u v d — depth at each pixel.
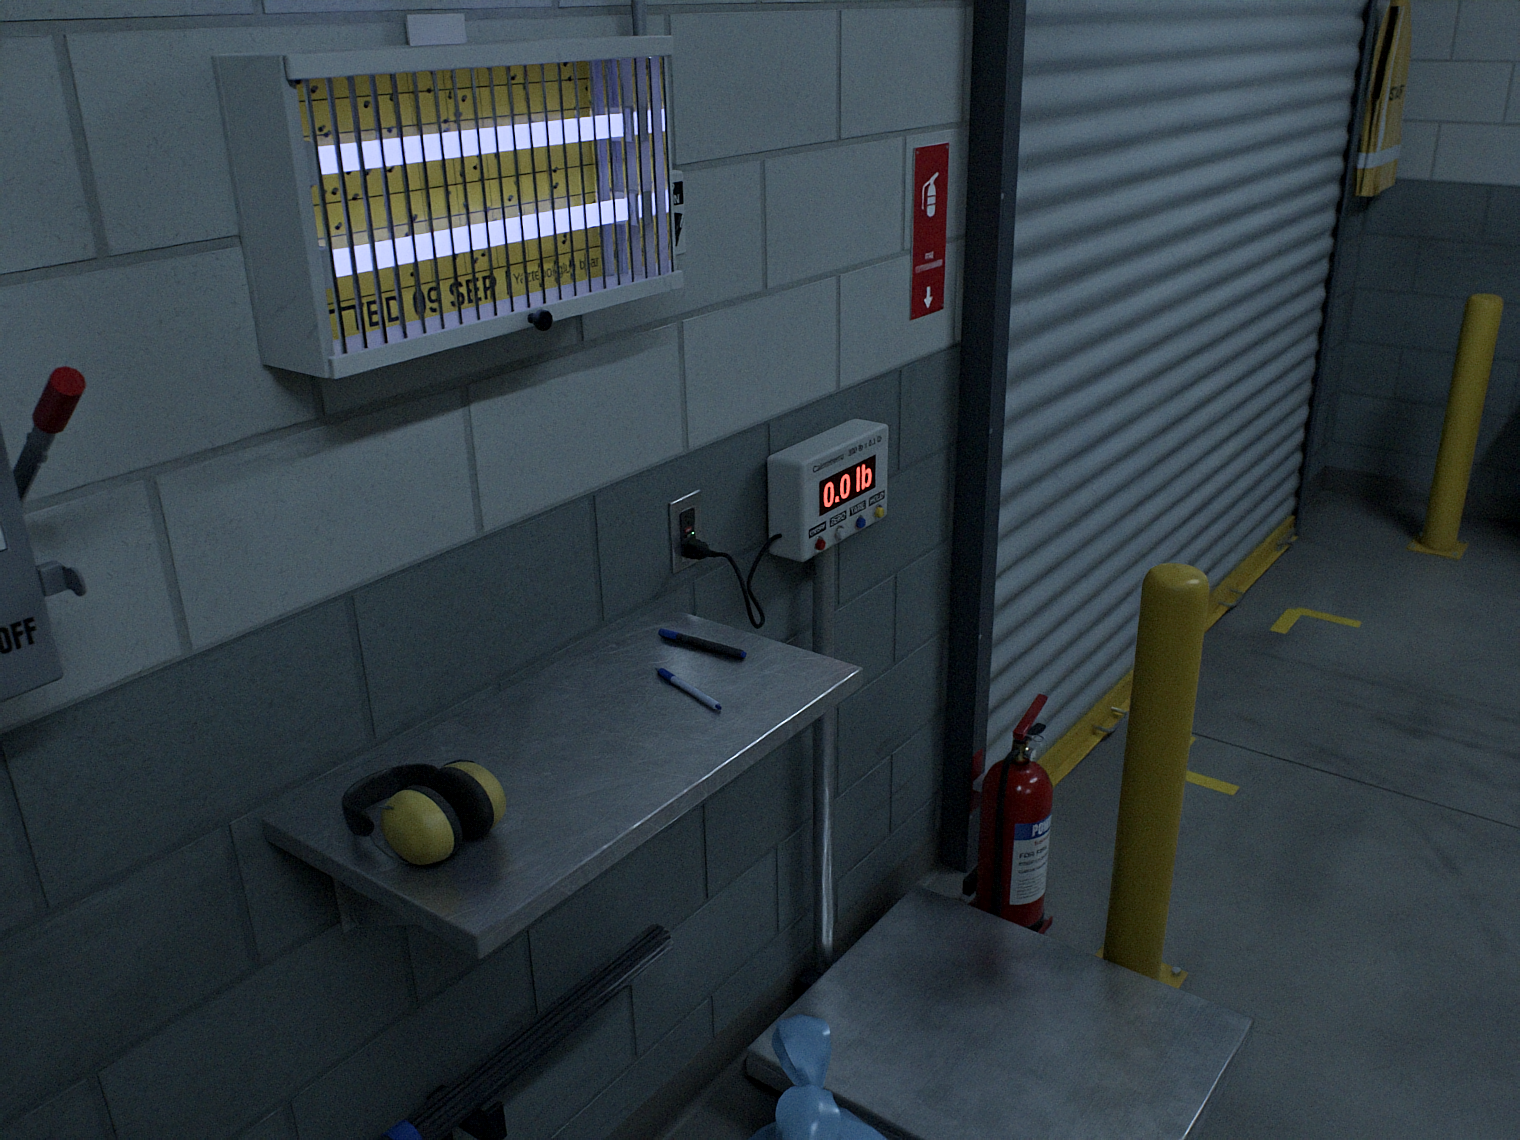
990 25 2.331
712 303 1.939
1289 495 4.730
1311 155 4.023
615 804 1.505
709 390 1.979
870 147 2.178
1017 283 2.608
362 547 1.525
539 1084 2.027
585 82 1.618
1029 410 2.792
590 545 1.843
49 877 1.303
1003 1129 2.193
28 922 1.298
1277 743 3.527
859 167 2.165
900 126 2.236
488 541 1.685
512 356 1.646
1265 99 3.563
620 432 1.841
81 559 1.258
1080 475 3.094
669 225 1.646
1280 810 3.236
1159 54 2.920
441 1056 1.832
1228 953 2.755
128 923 1.387
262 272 1.310
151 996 1.429
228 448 1.361
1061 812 3.250
